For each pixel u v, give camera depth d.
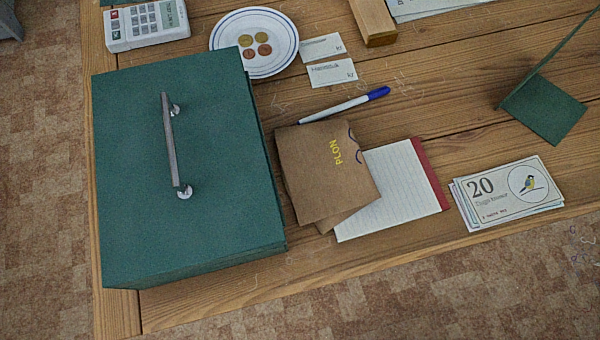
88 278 1.154
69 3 1.582
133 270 0.326
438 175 0.454
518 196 0.437
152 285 0.390
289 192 0.439
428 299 1.128
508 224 0.430
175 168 0.329
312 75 0.507
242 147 0.371
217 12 0.553
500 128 0.478
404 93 0.498
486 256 1.176
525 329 1.096
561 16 0.548
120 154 0.368
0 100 1.400
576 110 0.485
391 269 1.162
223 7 0.557
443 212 0.436
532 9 0.554
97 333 0.388
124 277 0.324
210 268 0.382
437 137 0.475
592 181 0.450
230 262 0.378
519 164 0.453
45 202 1.248
